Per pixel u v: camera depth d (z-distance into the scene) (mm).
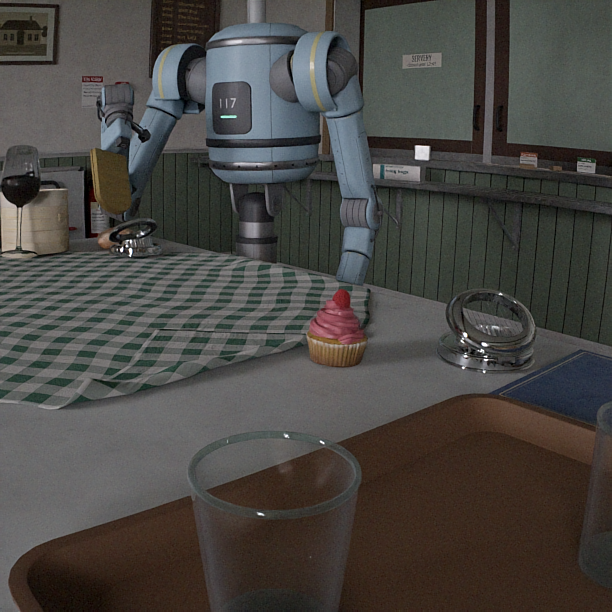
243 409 573
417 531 383
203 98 1742
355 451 460
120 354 703
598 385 627
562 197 2724
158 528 357
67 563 318
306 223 4294
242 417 556
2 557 336
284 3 4128
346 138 1638
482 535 377
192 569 340
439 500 419
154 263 1225
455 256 3427
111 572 327
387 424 496
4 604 296
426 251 3574
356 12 3911
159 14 4114
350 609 311
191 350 720
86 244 1447
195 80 1717
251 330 808
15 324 802
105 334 773
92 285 1032
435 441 502
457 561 352
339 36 1556
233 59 1606
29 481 426
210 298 964
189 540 362
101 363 672
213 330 804
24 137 3733
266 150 1671
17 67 3582
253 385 630
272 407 579
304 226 4314
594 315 2853
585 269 2856
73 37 3774
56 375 631
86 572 321
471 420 537
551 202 2546
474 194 2833
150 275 1117
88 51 3869
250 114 1635
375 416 565
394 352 740
